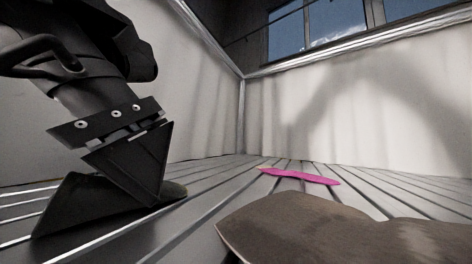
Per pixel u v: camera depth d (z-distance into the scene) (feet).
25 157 0.535
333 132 1.680
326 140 1.656
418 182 0.866
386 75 1.455
